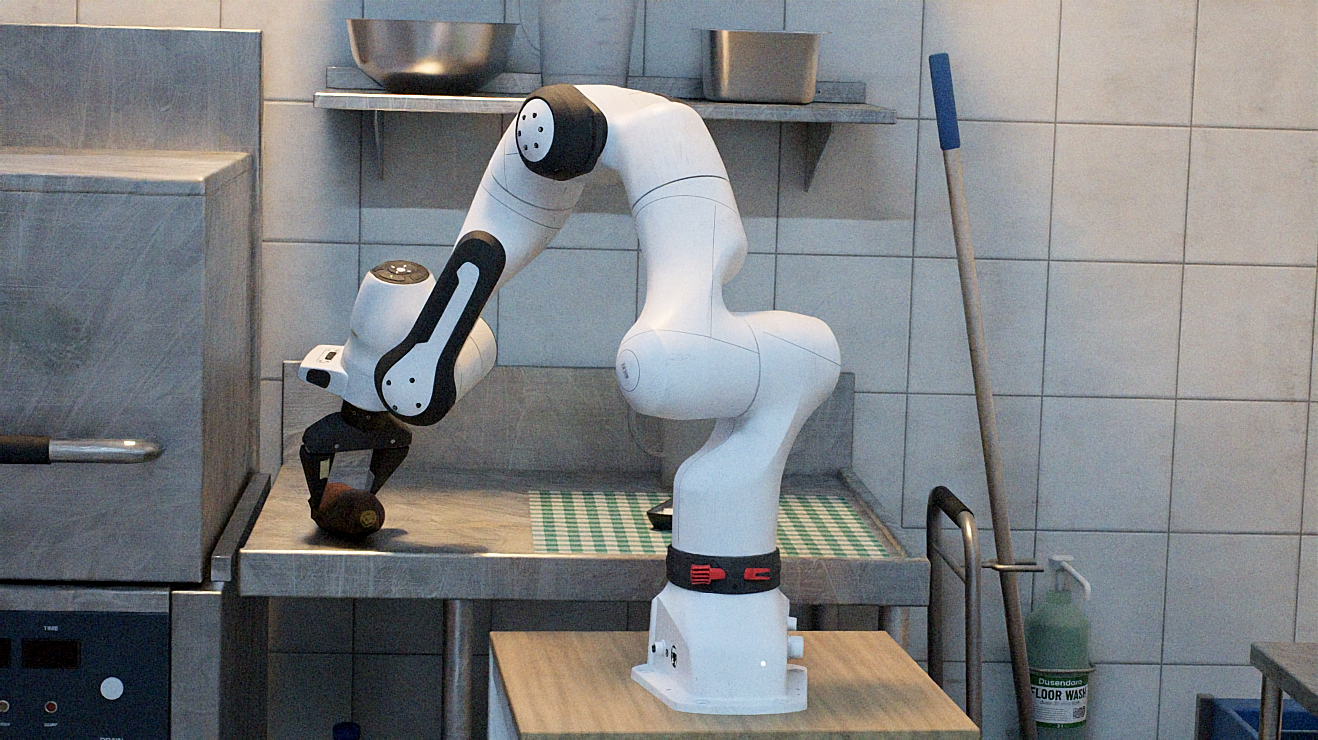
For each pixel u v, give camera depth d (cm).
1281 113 380.7
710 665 263.4
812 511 350.5
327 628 380.8
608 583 311.1
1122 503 386.4
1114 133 379.4
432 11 370.6
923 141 377.6
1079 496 385.9
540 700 264.7
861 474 383.2
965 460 384.0
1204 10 378.0
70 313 301.3
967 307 353.7
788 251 378.3
